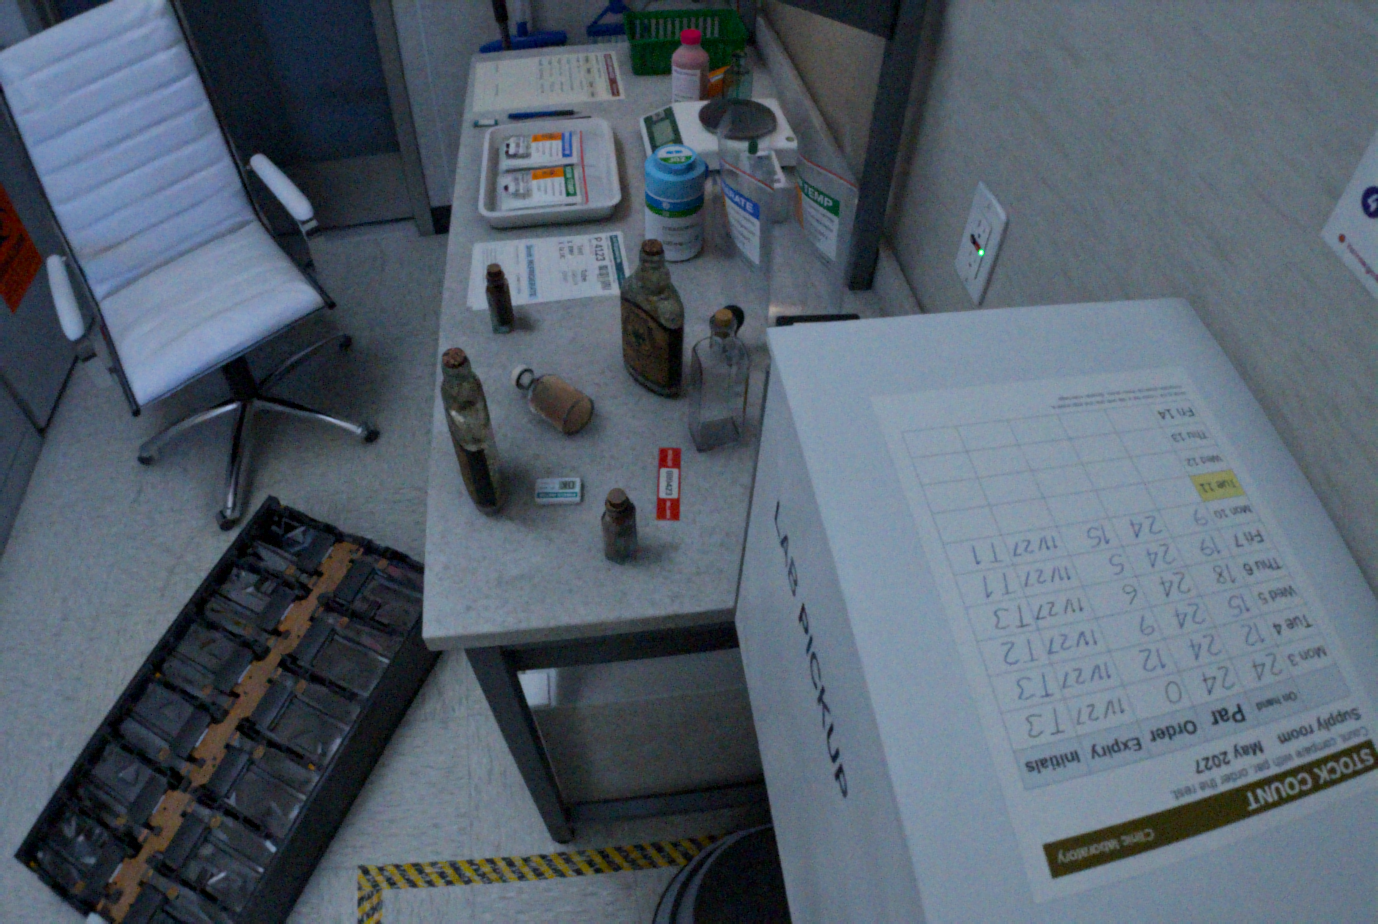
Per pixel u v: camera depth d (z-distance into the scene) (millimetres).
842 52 1183
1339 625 373
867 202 1024
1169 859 310
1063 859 315
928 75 905
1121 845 316
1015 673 369
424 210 2597
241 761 1442
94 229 1700
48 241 2144
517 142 1304
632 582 851
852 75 1156
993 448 451
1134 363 492
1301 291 422
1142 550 407
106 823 1377
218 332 1661
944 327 511
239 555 1730
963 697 363
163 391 1614
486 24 2158
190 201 1827
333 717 1521
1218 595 389
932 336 506
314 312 1799
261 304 1709
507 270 1153
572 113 1427
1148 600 389
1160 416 464
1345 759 328
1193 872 305
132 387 1589
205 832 1356
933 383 482
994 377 484
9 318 1951
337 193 2594
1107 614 385
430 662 1724
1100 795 330
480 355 1049
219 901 1275
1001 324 513
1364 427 385
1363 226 365
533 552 871
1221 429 458
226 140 1864
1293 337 434
